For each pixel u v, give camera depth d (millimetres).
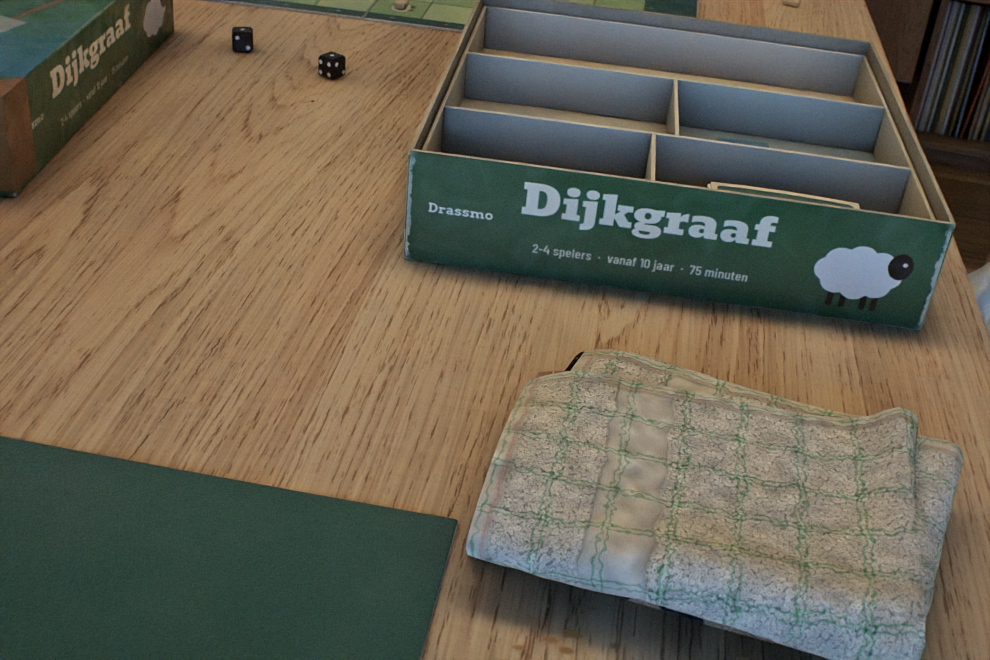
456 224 637
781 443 492
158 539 453
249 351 568
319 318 597
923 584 437
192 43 905
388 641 421
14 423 507
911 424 495
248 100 820
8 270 611
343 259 648
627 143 693
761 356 601
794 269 626
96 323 577
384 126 801
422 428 529
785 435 497
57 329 570
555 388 516
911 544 434
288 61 888
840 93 858
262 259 641
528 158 706
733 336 615
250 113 802
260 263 637
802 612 409
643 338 606
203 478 485
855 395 579
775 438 495
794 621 409
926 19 2488
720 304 641
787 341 615
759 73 858
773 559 426
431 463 510
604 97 779
